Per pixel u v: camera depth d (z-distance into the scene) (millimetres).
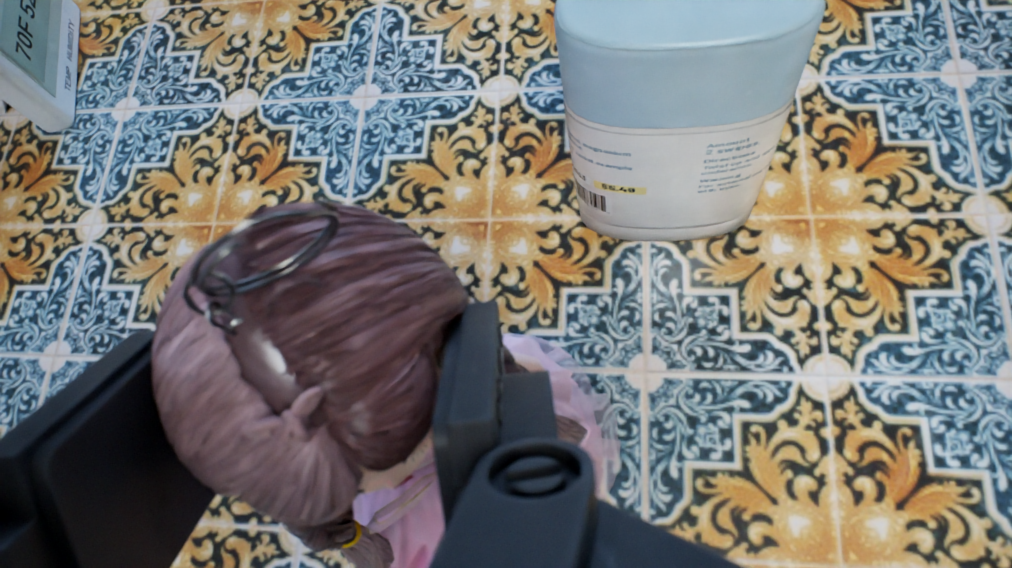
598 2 171
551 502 65
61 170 327
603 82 179
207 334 86
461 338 97
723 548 226
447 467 79
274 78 325
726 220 251
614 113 191
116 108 335
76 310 298
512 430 89
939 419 229
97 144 329
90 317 296
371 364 89
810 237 257
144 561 97
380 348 90
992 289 240
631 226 255
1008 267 242
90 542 86
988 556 213
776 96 183
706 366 247
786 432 235
